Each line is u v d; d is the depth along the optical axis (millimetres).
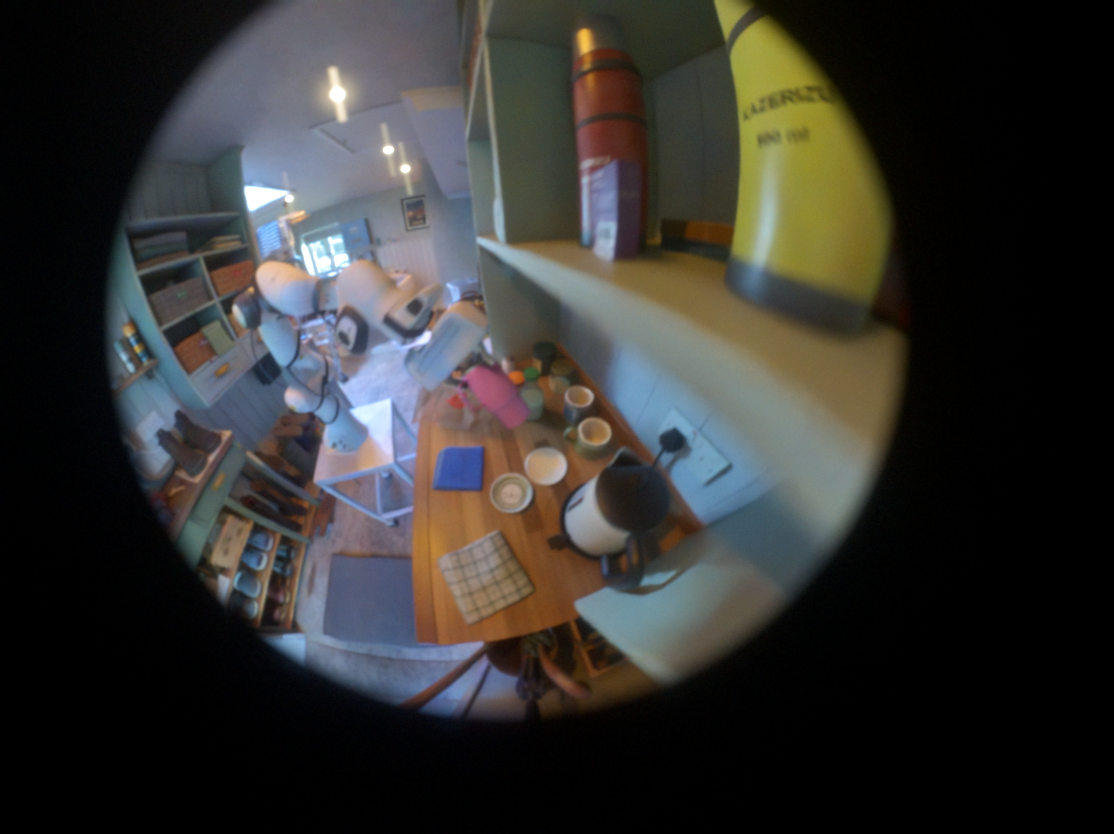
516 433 542
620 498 196
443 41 402
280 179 1037
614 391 502
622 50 74
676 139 188
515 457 473
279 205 1552
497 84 155
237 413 617
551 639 149
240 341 612
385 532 744
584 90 107
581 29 73
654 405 357
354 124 837
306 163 1030
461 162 1055
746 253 51
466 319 303
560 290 117
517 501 359
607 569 178
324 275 3146
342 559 522
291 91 333
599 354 558
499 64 141
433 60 507
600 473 240
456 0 190
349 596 351
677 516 242
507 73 149
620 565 205
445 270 2513
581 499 255
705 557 93
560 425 551
